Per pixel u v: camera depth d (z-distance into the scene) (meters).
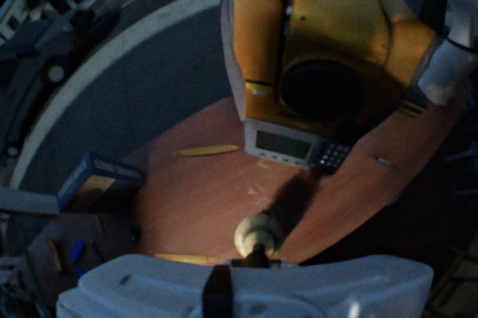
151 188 0.315
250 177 0.299
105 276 0.061
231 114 0.327
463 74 0.133
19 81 1.139
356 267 0.085
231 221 0.287
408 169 0.263
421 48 0.052
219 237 0.283
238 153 0.309
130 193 0.308
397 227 1.129
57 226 0.330
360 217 0.262
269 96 0.169
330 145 0.174
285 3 0.084
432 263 0.937
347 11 0.053
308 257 0.260
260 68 0.132
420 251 1.017
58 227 0.329
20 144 2.244
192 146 0.322
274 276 0.090
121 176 0.254
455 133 1.163
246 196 0.293
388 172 0.270
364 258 0.096
